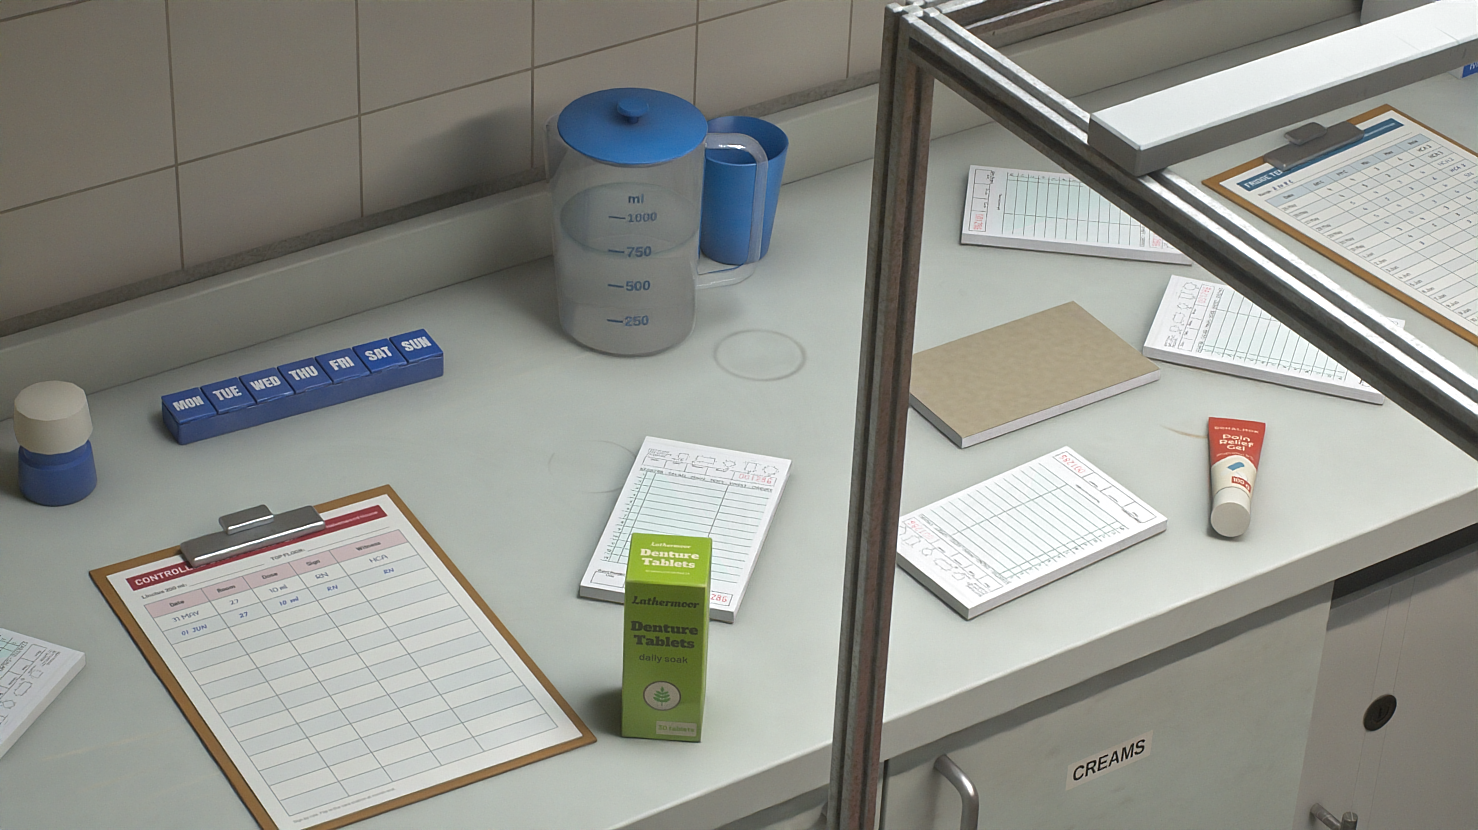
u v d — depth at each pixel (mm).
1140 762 2498
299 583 2363
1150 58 2999
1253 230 1493
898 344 1752
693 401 2570
